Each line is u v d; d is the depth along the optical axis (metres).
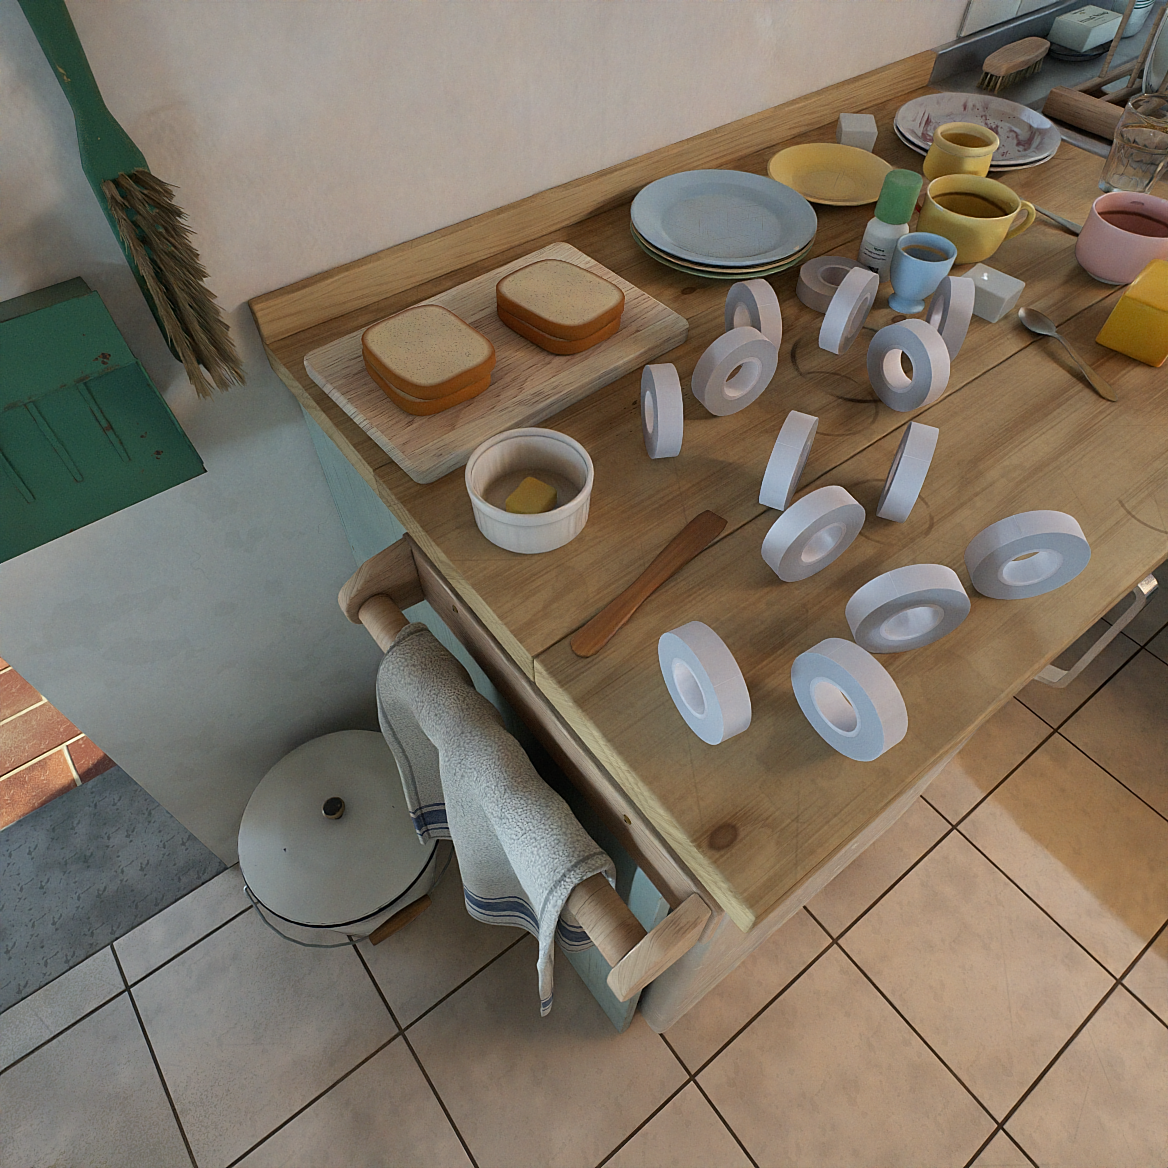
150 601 0.862
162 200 0.581
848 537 0.555
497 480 0.617
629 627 0.544
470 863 0.699
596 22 0.747
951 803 1.384
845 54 0.977
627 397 0.690
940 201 0.825
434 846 1.072
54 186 0.570
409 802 0.819
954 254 0.721
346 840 1.054
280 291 0.715
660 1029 1.079
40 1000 1.194
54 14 0.494
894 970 1.222
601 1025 1.176
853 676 0.437
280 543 0.925
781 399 0.689
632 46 0.787
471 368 0.642
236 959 1.229
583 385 0.675
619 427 0.666
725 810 0.465
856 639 0.512
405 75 0.671
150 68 0.560
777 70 0.926
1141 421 0.672
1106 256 0.765
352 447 0.652
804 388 0.698
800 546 0.528
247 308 0.718
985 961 1.230
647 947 0.484
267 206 0.671
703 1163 1.076
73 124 0.554
